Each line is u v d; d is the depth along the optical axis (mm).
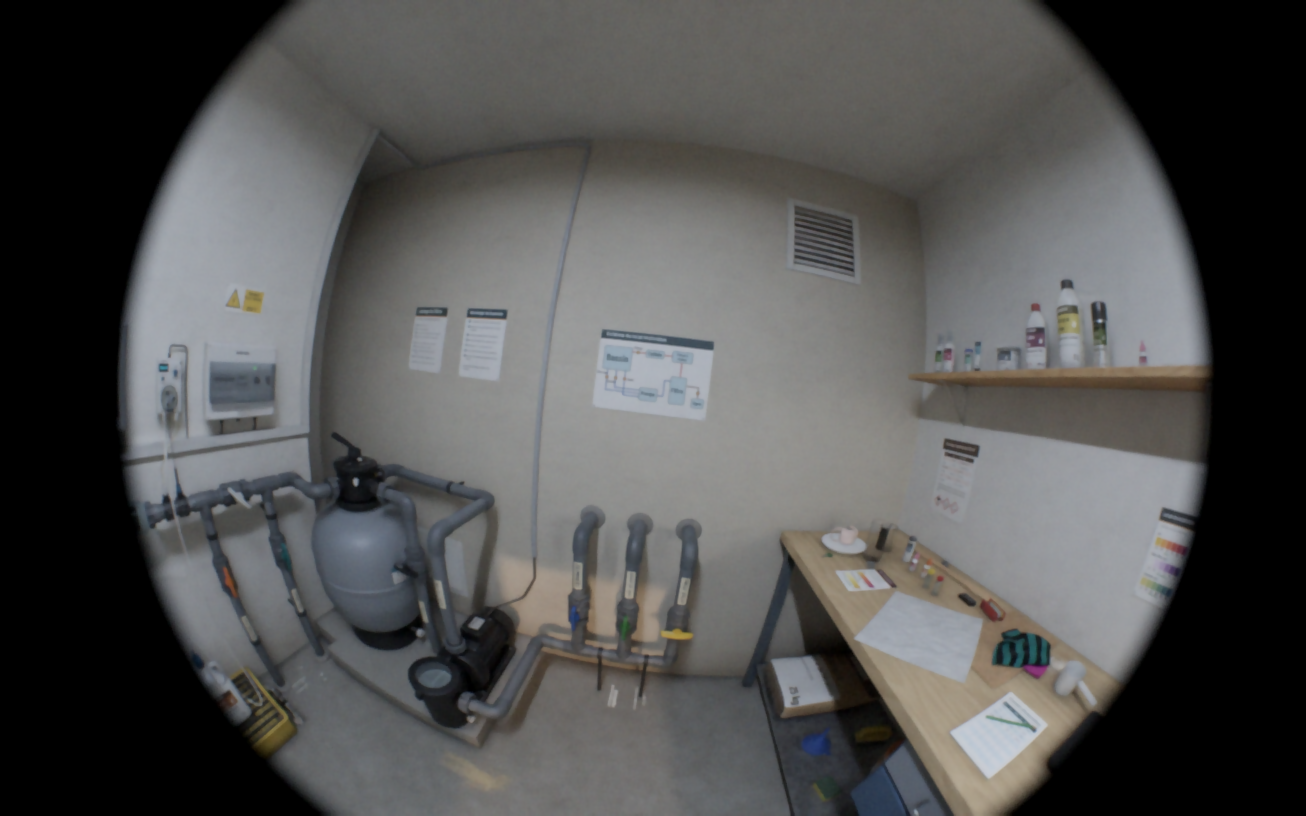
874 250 1209
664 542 1267
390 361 1293
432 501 1301
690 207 1233
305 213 680
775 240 1225
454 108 888
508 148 1229
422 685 591
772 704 889
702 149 1223
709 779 641
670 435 1256
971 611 529
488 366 1271
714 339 1243
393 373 1294
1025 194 523
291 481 704
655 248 1241
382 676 679
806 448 1241
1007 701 186
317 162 624
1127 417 235
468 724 656
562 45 656
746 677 1195
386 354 1293
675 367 1247
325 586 709
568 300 1257
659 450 1259
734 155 1219
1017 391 676
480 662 847
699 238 1235
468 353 1273
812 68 660
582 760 691
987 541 688
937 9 220
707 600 1269
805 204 1209
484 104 908
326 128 573
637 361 1251
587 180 1243
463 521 950
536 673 1134
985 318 834
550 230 1253
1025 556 506
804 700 827
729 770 683
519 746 685
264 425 657
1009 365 627
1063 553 365
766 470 1248
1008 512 632
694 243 1236
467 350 1273
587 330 1257
